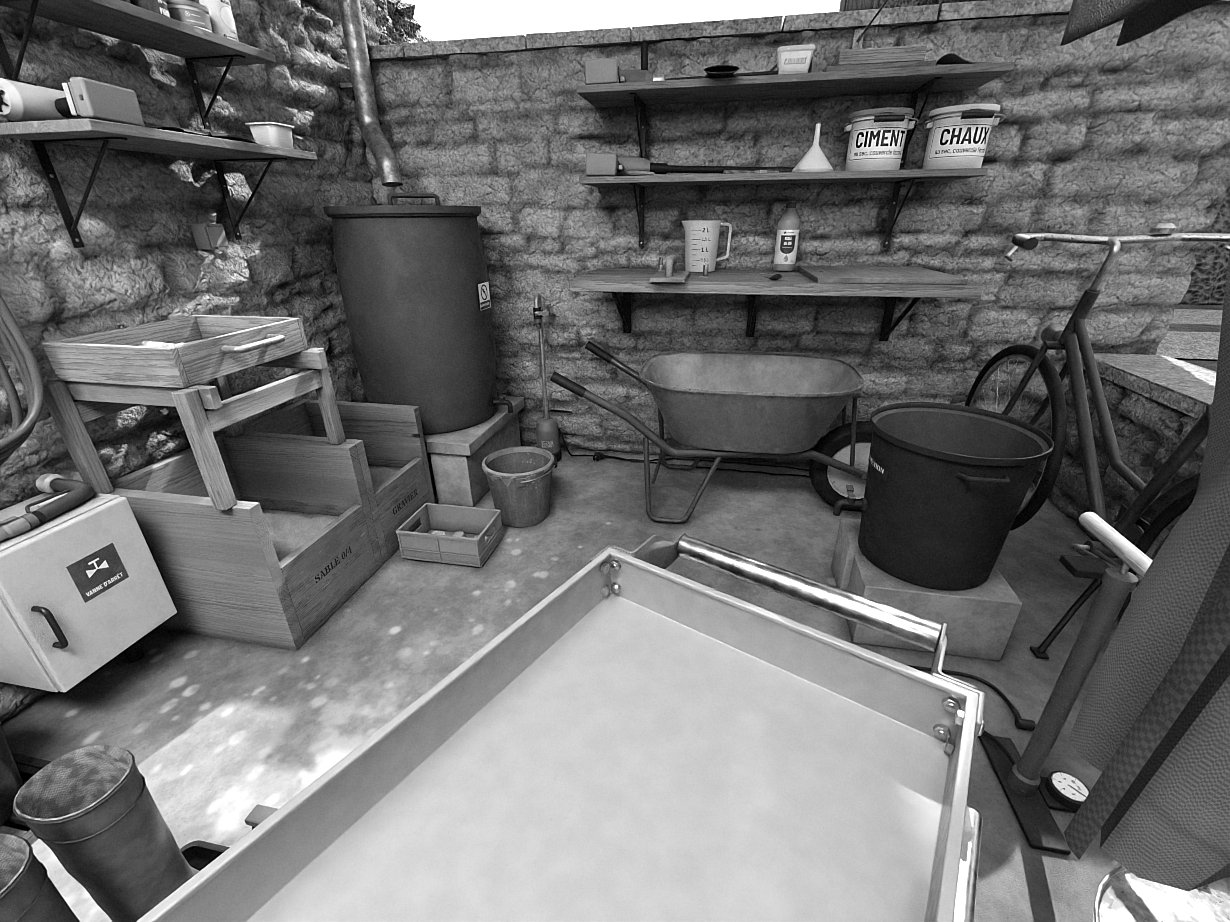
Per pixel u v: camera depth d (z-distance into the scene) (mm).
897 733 432
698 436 1981
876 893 330
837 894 330
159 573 1386
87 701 1354
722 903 326
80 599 1214
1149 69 1774
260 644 1525
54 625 1140
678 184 2074
